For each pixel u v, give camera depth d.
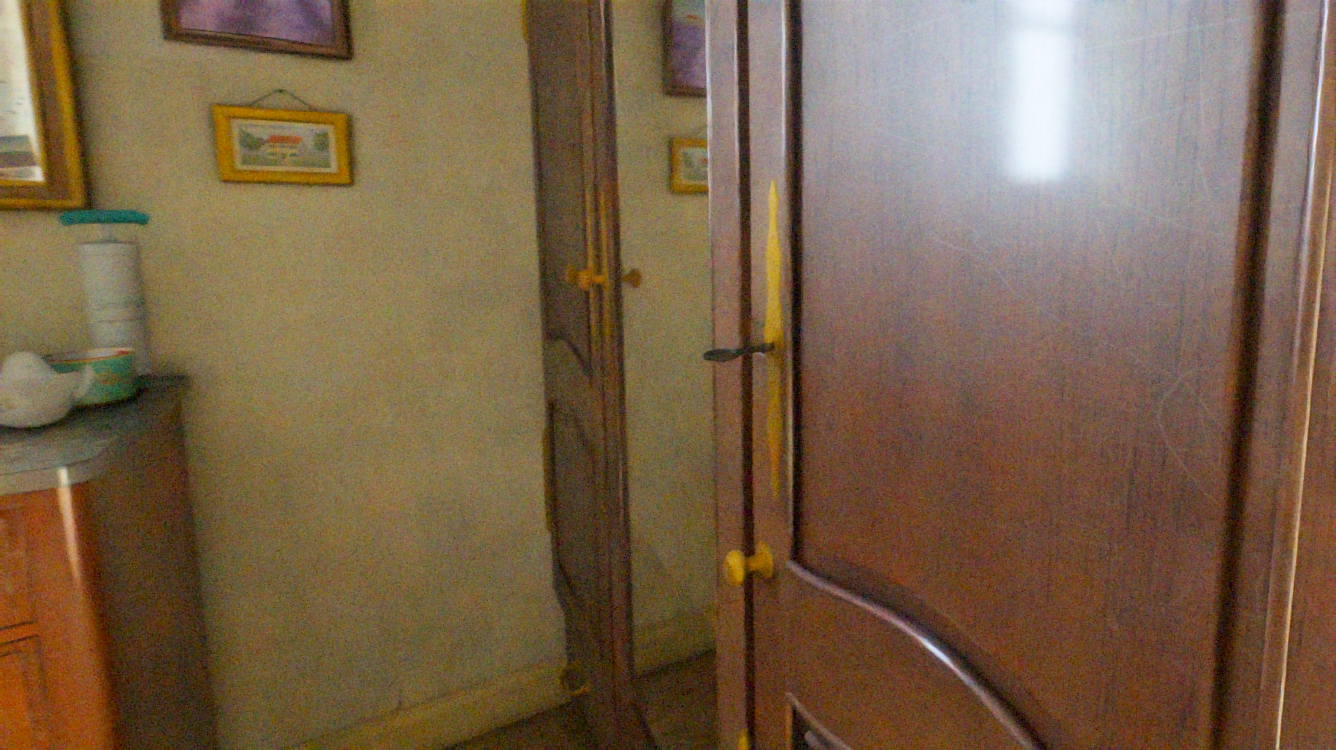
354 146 1.312
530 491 1.559
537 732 1.550
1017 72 0.330
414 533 1.438
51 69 1.073
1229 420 0.257
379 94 1.326
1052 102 0.314
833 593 0.499
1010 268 0.342
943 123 0.376
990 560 0.366
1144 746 0.295
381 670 1.431
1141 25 0.275
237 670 1.297
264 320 1.265
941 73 0.375
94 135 1.120
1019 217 0.335
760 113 0.553
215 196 1.210
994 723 0.370
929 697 0.416
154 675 0.994
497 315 1.483
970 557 0.379
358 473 1.372
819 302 0.498
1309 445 0.232
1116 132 0.287
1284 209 0.242
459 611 1.502
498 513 1.526
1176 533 0.276
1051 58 0.313
